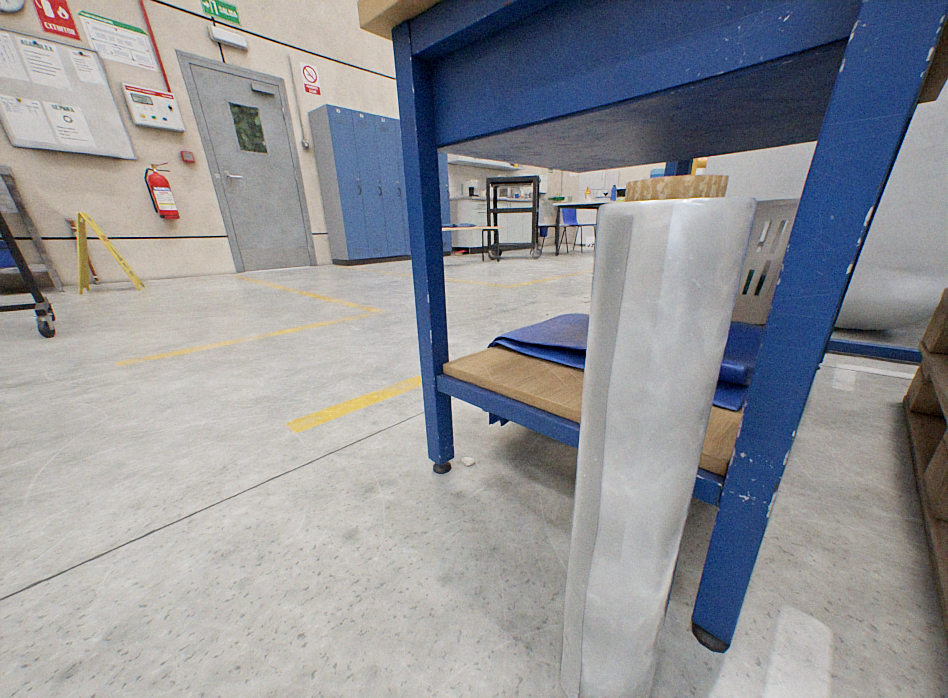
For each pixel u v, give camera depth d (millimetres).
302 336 1771
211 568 567
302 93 4511
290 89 4417
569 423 512
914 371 1218
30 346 1698
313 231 4954
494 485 731
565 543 594
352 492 720
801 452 812
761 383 334
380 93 5168
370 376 1278
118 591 539
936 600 506
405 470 782
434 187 588
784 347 315
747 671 426
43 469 821
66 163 3390
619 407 254
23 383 1287
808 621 477
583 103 408
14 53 3100
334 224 4900
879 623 477
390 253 5295
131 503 708
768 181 1529
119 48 3464
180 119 3755
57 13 3208
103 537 634
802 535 602
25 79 3159
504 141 537
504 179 4914
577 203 5187
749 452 356
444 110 543
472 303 2416
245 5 3993
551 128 469
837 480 726
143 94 3554
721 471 397
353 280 3599
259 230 4509
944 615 478
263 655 451
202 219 4108
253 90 4168
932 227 1326
